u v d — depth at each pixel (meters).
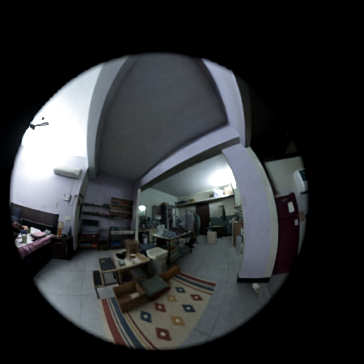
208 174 2.693
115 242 2.147
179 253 1.736
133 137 1.329
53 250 0.462
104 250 1.754
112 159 1.932
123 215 2.984
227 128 0.698
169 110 0.763
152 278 0.806
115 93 0.346
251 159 0.574
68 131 0.565
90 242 1.611
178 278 0.915
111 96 0.350
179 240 3.521
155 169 2.276
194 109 0.669
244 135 0.446
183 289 0.641
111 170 2.473
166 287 0.641
